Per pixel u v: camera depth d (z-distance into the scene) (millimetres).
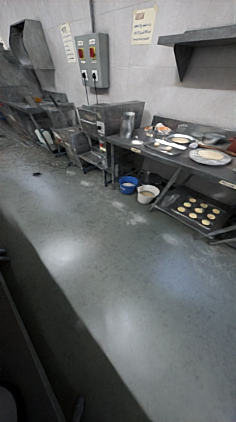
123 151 1414
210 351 743
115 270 1038
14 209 1473
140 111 1125
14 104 1827
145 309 870
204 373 688
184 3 680
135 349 744
